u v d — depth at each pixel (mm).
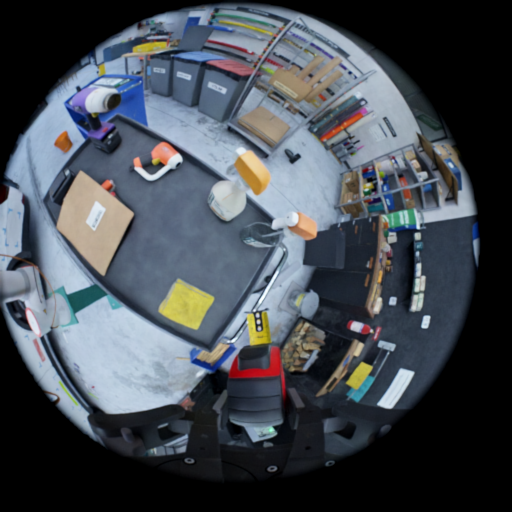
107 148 264
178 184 383
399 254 956
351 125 1457
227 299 413
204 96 1032
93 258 268
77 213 233
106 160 288
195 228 395
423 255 581
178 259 373
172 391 945
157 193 359
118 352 820
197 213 399
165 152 330
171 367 1013
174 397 930
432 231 478
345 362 731
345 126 1492
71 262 731
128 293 311
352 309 1075
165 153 330
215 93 958
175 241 373
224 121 1418
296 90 632
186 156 385
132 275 321
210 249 406
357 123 1311
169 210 371
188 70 655
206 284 395
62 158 566
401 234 1003
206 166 389
